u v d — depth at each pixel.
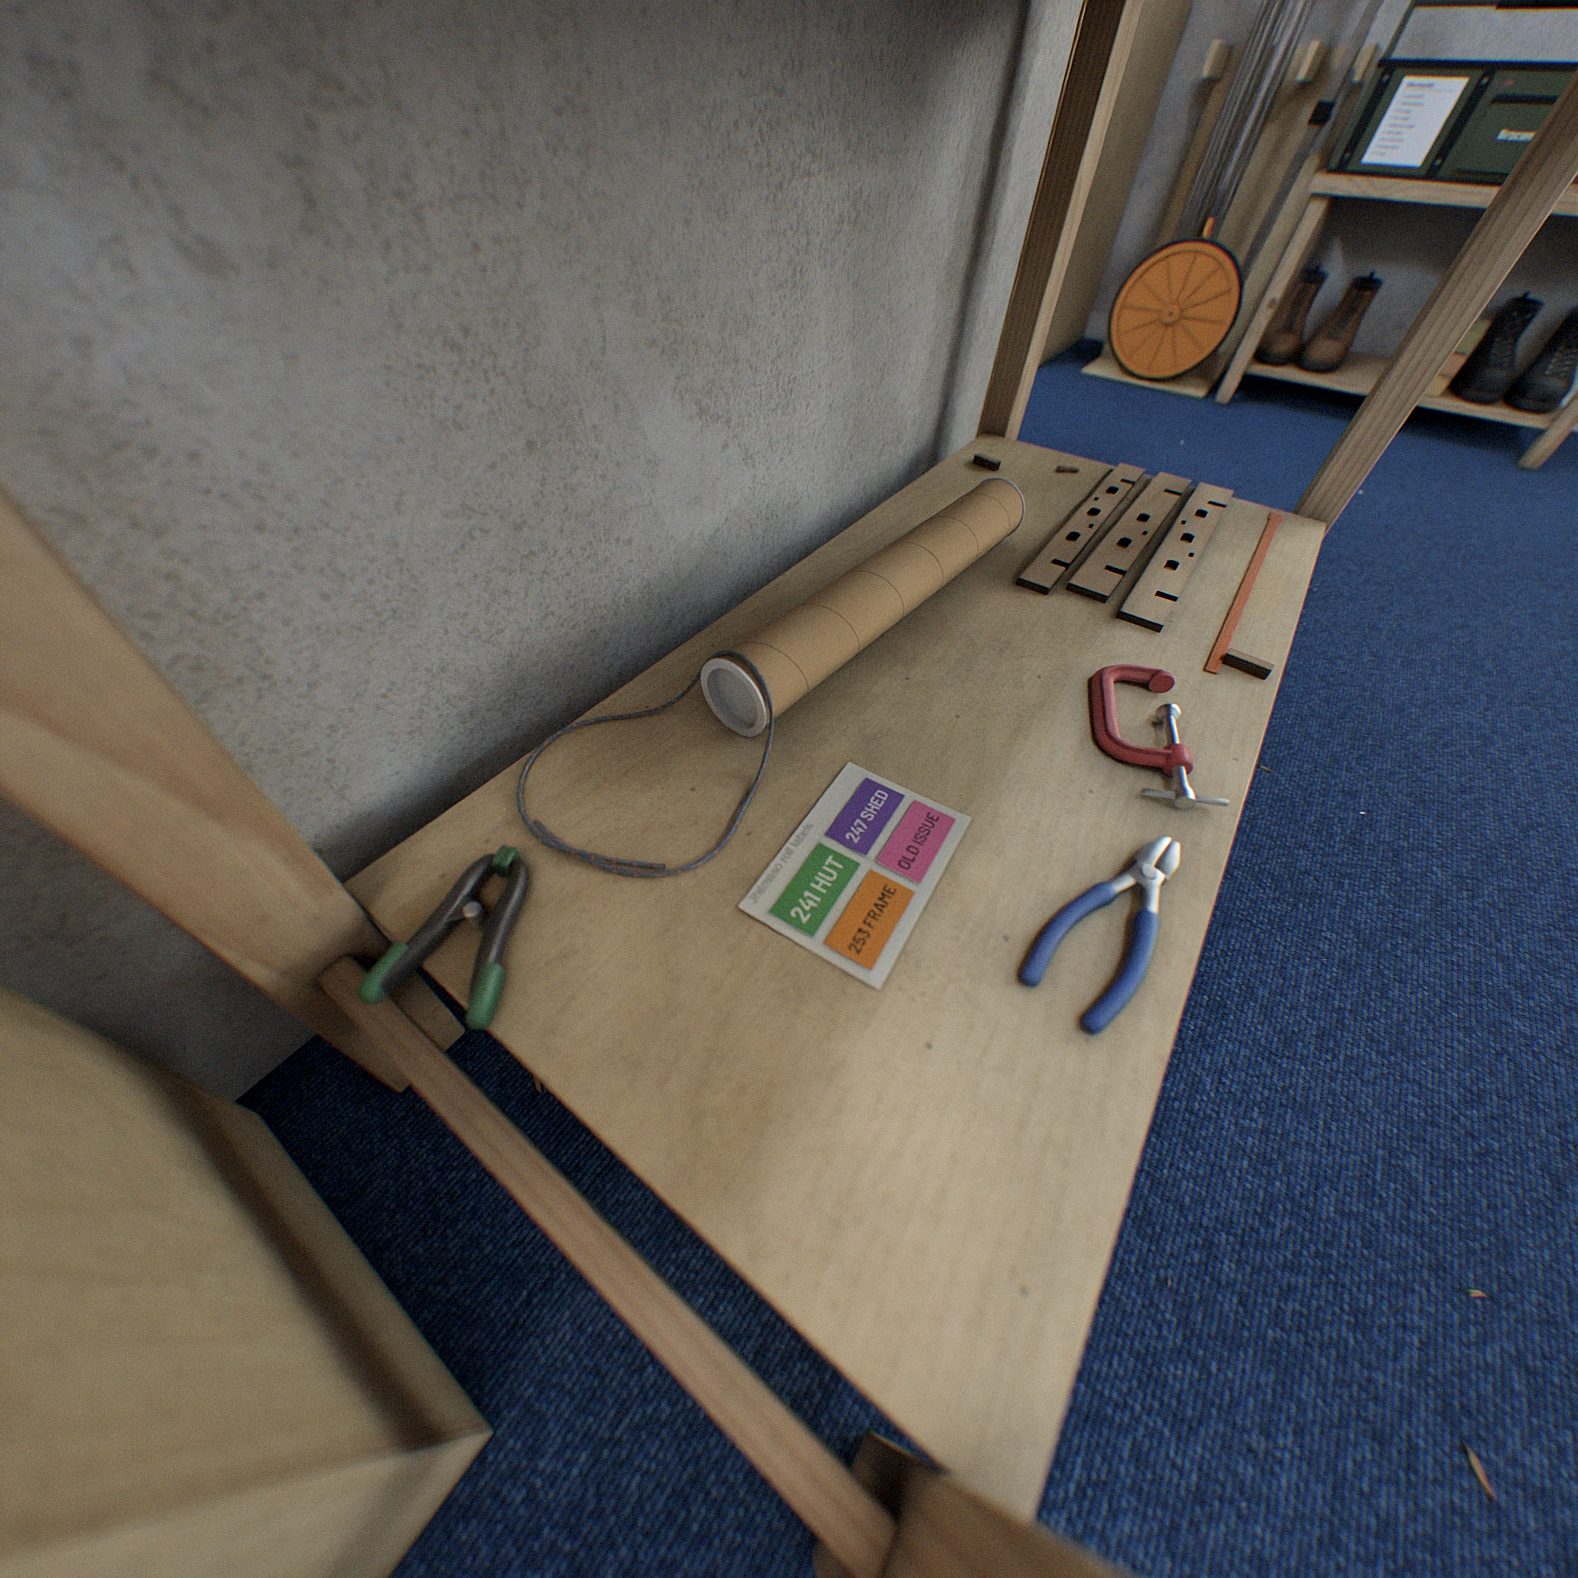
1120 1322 0.441
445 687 0.505
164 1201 0.299
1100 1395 0.416
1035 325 0.901
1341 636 1.010
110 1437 0.181
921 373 0.906
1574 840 0.741
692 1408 0.408
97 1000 0.402
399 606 0.445
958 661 0.614
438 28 0.325
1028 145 0.860
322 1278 0.371
